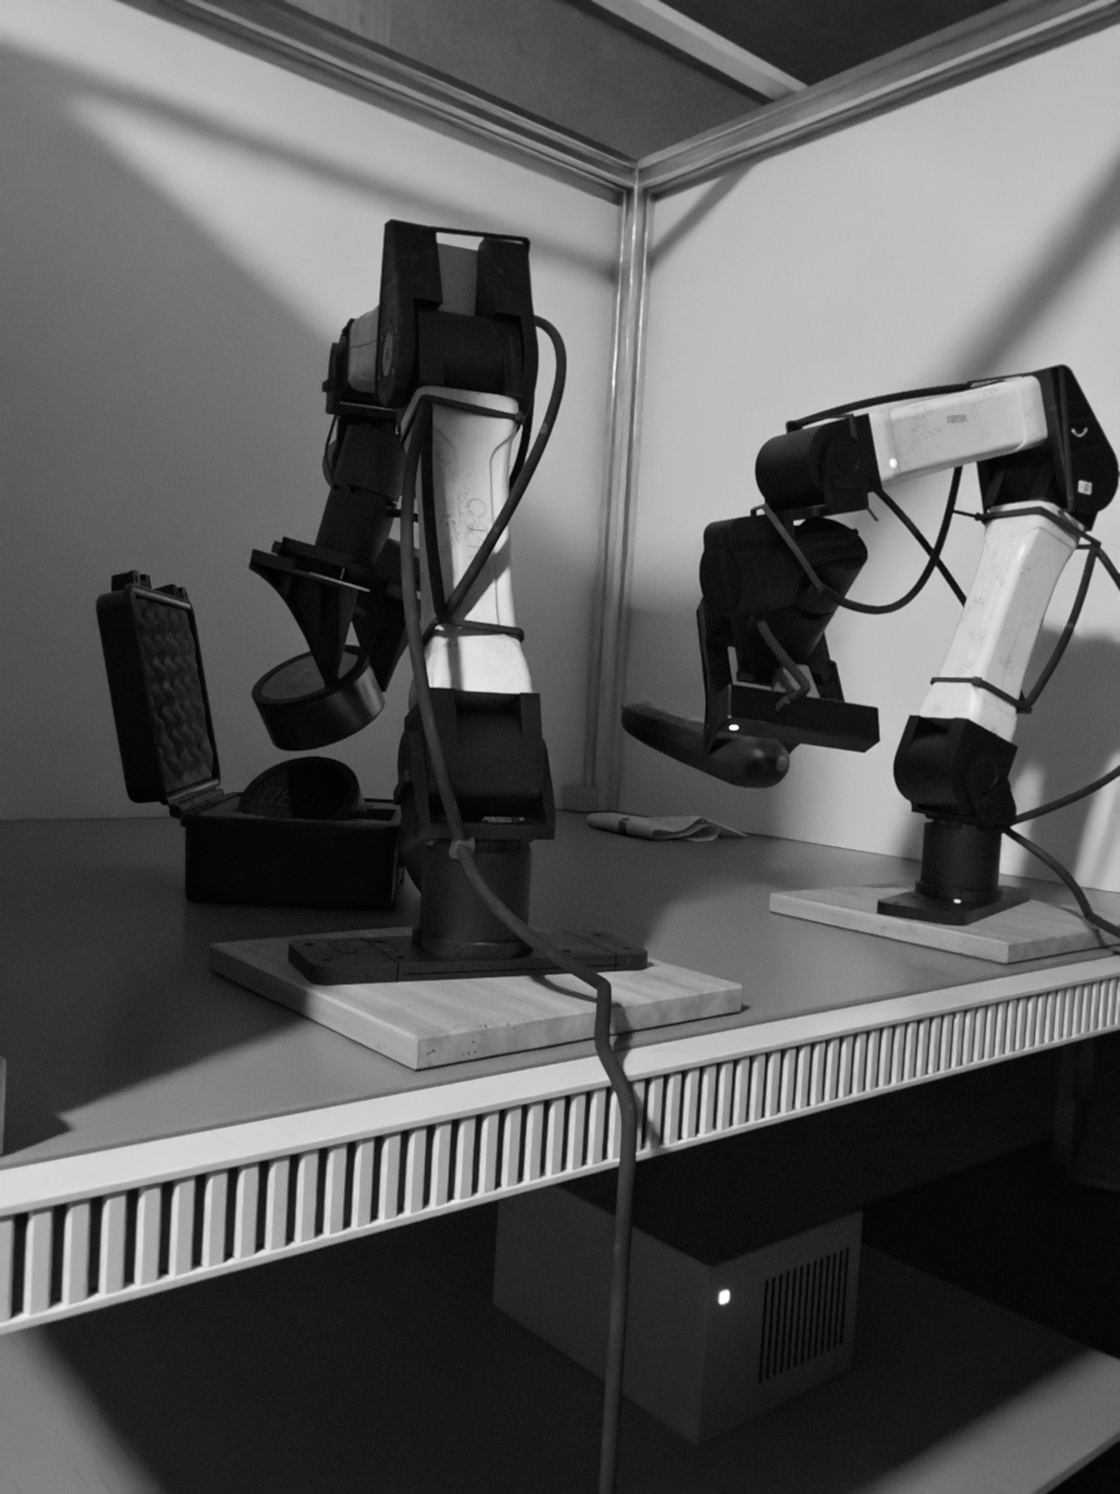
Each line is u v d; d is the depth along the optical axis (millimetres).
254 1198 461
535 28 2767
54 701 1378
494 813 714
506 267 796
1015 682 1009
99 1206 426
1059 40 1359
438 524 730
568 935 757
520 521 1778
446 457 739
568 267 1800
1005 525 1028
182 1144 463
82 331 1368
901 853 1500
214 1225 451
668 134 3046
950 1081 3015
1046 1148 2580
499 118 1655
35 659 1362
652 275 1849
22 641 1352
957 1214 2210
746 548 885
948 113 1465
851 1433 1119
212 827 922
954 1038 764
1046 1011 837
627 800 1874
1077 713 1332
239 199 1473
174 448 1444
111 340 1389
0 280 1310
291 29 1457
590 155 1771
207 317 1458
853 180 1569
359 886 938
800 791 1620
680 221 1805
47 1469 1003
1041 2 1337
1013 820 996
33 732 1366
